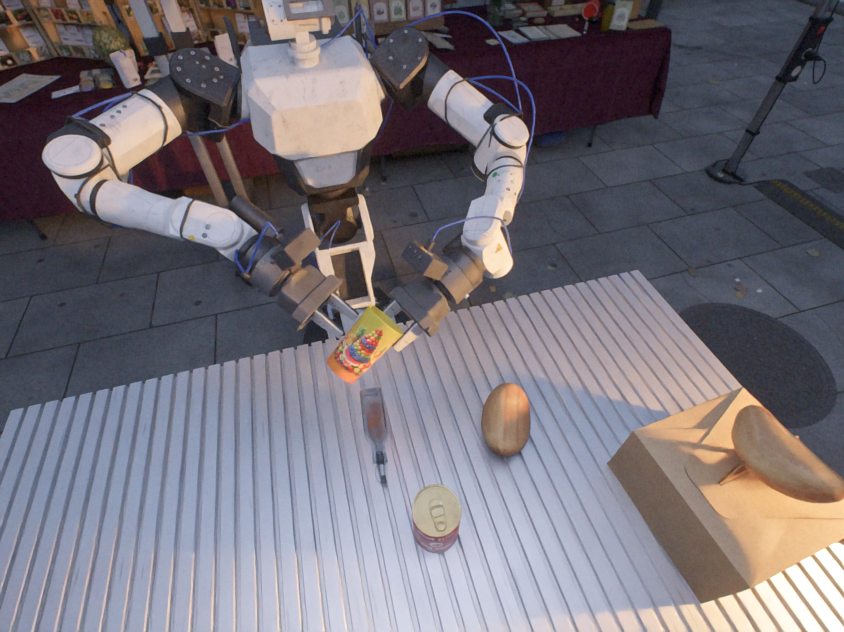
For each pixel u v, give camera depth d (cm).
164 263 232.4
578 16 270.8
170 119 80.1
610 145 312.0
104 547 76.4
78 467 86.0
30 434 90.6
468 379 98.9
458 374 99.6
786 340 195.2
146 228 72.8
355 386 97.7
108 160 75.4
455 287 76.8
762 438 61.6
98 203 70.2
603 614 69.5
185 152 223.5
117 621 69.3
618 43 249.6
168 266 230.8
